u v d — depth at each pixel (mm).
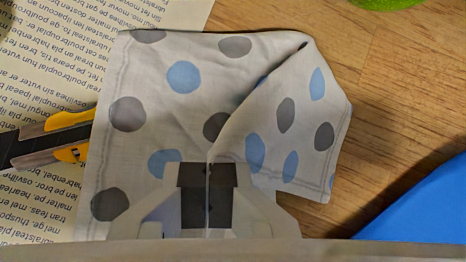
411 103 244
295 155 201
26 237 183
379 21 246
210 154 142
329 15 238
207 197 131
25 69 192
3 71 190
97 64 200
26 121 189
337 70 235
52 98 193
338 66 235
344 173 227
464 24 260
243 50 198
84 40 200
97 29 203
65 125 181
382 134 236
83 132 186
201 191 124
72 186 190
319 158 218
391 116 240
